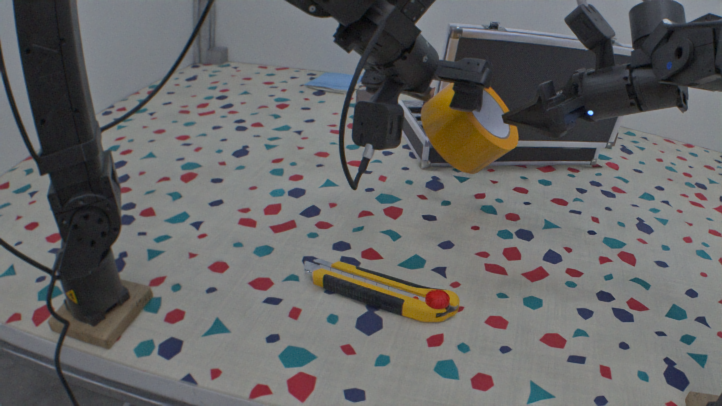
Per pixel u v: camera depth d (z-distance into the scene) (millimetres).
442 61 538
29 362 417
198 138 747
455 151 623
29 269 436
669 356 586
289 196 668
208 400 413
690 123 1181
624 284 678
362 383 459
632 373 551
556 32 1063
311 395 433
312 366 459
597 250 729
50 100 280
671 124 1184
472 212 735
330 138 832
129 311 426
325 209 662
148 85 891
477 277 621
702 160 1137
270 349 460
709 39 439
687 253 782
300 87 1000
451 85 610
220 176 671
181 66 989
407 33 454
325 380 450
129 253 505
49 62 264
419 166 813
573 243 729
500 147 629
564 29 1059
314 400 430
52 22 249
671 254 768
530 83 755
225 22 1015
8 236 461
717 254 802
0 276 412
